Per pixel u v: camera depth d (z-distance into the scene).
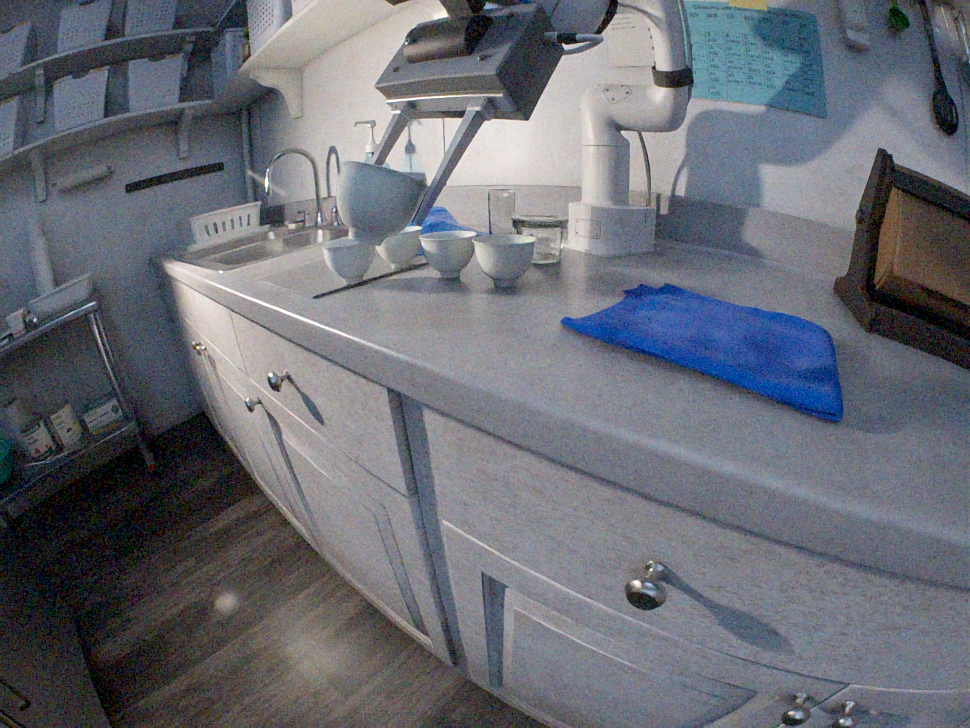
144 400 1.510
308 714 0.597
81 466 1.193
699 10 0.434
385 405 0.357
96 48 0.613
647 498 0.213
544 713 0.525
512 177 0.841
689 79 0.406
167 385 1.616
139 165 1.187
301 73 1.144
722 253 0.608
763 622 0.182
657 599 0.199
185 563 0.946
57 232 0.922
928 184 0.196
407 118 0.283
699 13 0.438
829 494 0.123
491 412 0.235
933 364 0.216
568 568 0.285
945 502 0.087
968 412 0.137
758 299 0.381
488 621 0.436
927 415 0.151
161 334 1.538
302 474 0.671
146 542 0.978
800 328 0.272
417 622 0.658
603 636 0.312
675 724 0.290
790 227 0.509
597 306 0.352
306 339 0.364
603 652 0.311
